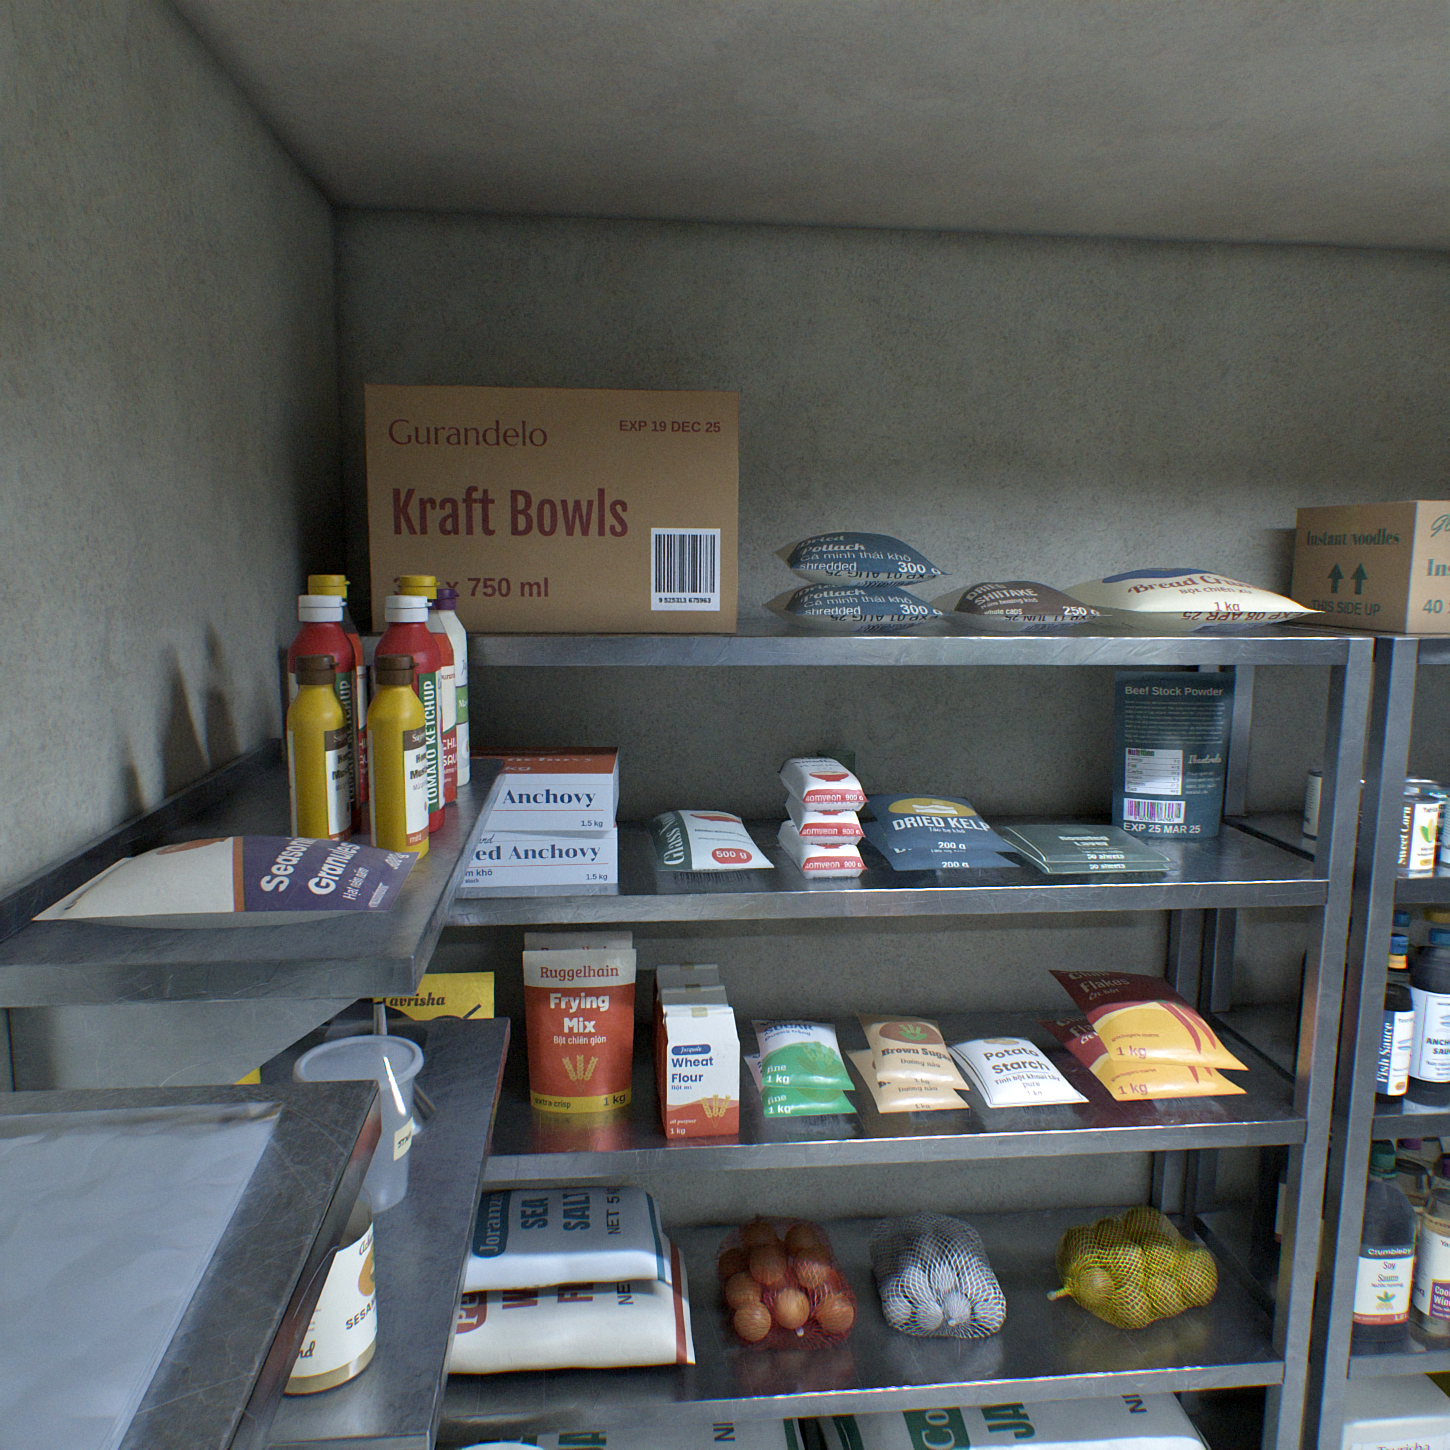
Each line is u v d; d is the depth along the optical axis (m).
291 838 0.916
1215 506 2.111
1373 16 1.181
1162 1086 1.816
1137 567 2.113
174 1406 0.343
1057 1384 1.805
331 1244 0.455
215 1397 0.347
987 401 2.041
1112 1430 1.906
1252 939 2.244
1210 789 1.970
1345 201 1.796
